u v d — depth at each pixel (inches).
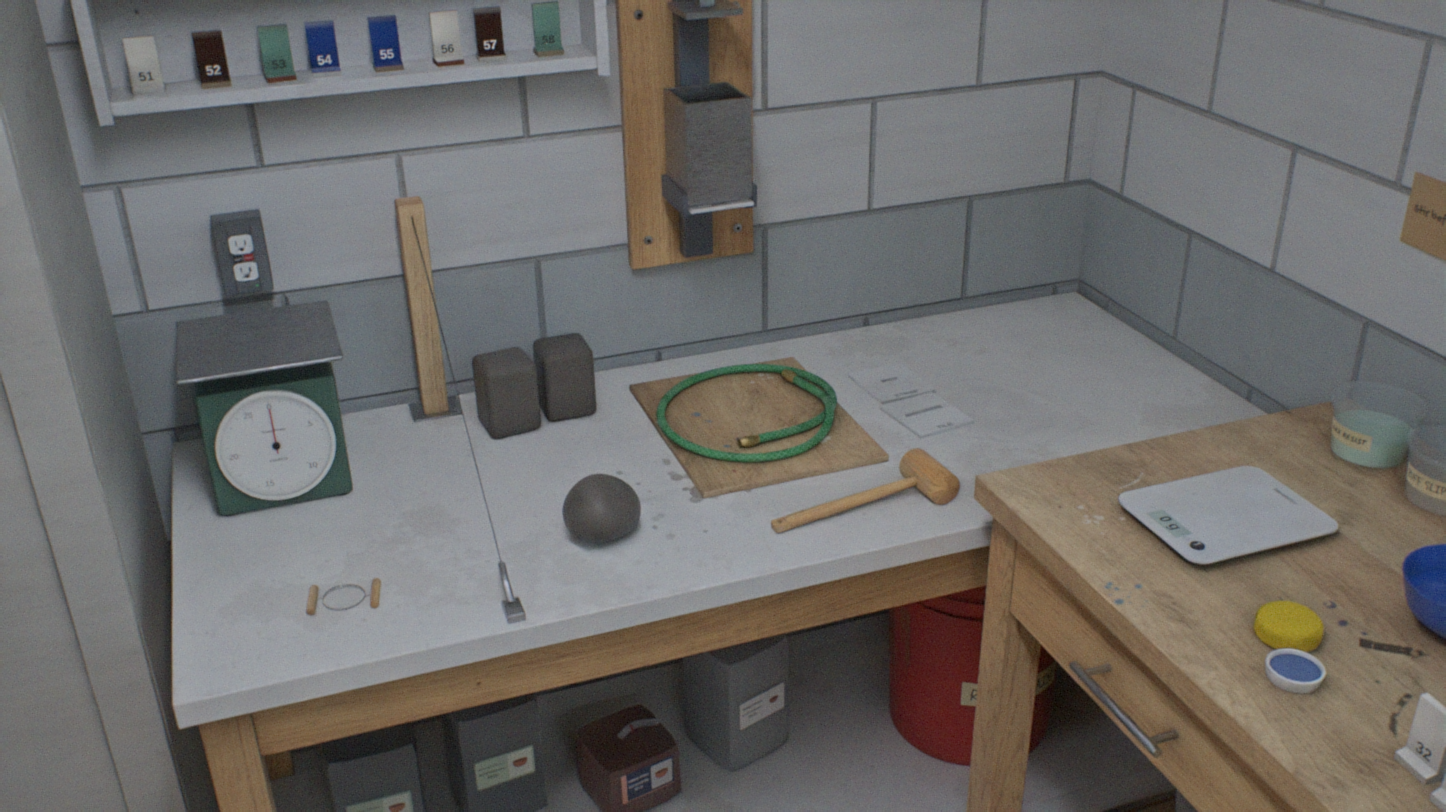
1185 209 90.90
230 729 64.76
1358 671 56.80
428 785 94.25
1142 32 91.96
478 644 66.57
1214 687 56.03
